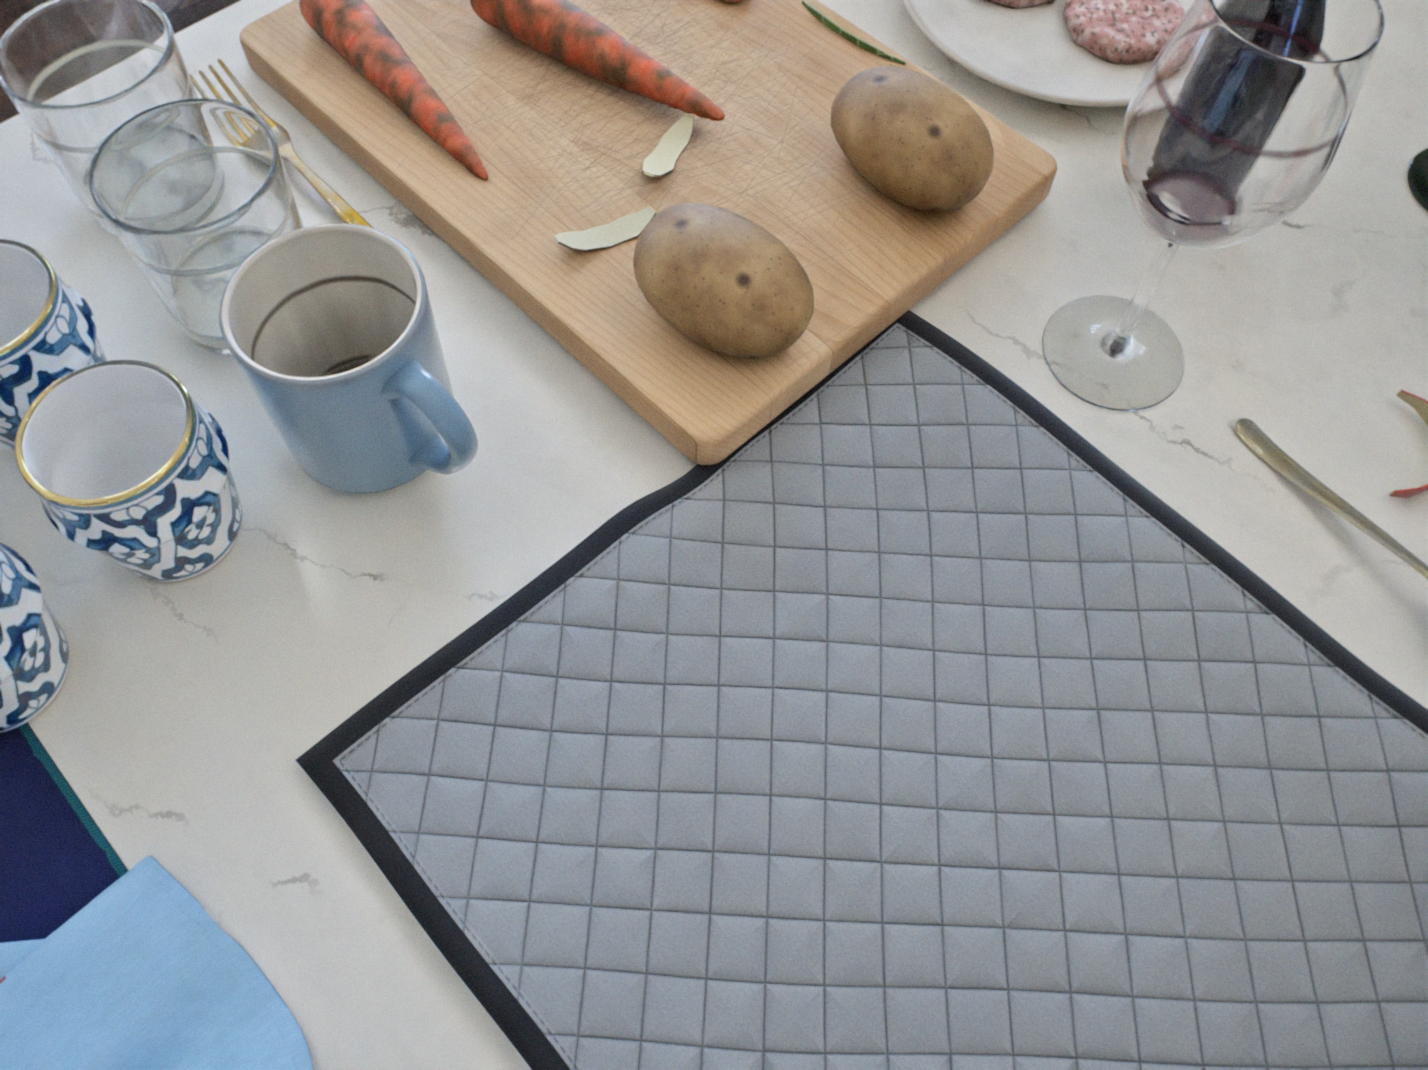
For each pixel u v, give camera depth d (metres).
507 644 0.519
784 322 0.538
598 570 0.537
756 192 0.623
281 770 0.499
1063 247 0.648
